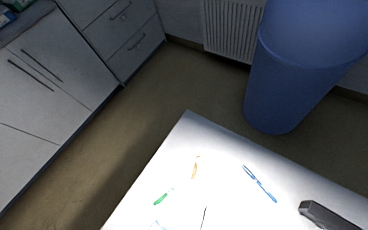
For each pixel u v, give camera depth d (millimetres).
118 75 1702
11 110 1112
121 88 1853
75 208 1340
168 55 1968
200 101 1602
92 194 1368
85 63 1375
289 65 734
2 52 966
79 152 1570
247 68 1686
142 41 1768
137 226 544
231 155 597
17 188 1354
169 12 1711
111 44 1499
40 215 1362
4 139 1147
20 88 1101
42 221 1337
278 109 1027
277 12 655
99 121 1697
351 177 1125
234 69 1708
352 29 554
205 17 1401
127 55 1688
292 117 1078
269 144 1312
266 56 815
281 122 1147
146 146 1482
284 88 864
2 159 1187
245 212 512
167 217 542
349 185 1107
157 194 579
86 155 1543
